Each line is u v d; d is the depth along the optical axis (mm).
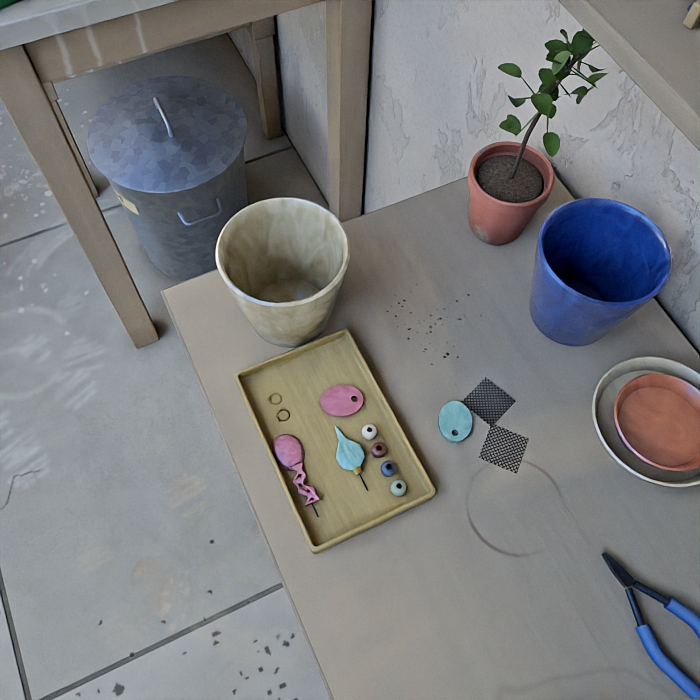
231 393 719
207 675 1364
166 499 1526
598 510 668
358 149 1451
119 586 1439
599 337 729
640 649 611
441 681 597
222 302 770
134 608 1420
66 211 1238
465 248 810
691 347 753
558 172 878
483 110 986
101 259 1380
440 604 626
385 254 804
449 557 645
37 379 1656
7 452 1570
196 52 2193
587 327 691
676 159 689
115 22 1001
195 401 1636
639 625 613
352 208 1613
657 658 598
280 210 699
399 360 740
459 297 779
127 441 1587
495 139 986
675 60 453
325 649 607
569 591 633
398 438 695
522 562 644
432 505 668
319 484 672
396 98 1241
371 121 1393
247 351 742
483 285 787
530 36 826
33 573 1448
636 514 667
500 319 766
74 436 1590
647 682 599
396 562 642
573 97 796
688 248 720
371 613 621
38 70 1009
